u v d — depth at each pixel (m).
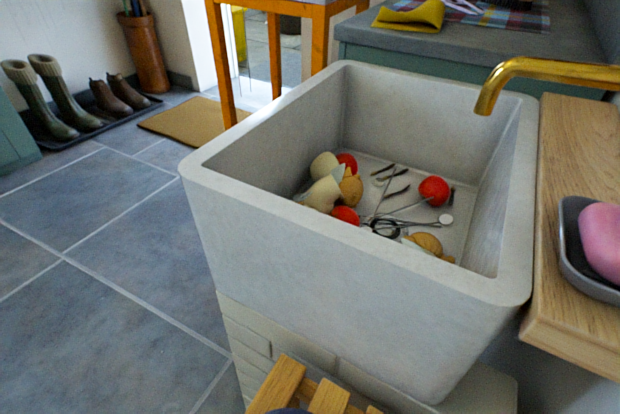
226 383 0.995
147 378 1.001
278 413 0.406
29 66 1.827
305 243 0.359
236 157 0.484
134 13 2.306
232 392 0.978
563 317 0.264
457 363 0.355
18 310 1.156
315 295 0.412
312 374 0.561
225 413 0.938
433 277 0.299
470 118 0.677
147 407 0.945
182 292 1.224
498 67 0.404
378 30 0.722
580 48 0.654
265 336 0.568
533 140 0.498
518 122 0.549
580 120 0.530
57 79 1.944
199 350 1.066
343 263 0.347
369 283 0.346
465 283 0.296
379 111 0.761
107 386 0.983
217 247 0.464
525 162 0.451
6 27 1.846
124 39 2.401
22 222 1.466
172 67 2.584
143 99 2.279
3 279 1.247
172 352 1.060
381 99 0.743
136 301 1.193
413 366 0.396
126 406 0.946
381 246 0.325
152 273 1.283
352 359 0.462
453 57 0.670
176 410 0.941
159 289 1.230
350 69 0.740
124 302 1.187
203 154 0.437
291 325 0.494
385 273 0.324
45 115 1.934
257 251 0.418
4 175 1.706
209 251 0.483
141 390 0.977
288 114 0.578
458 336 0.326
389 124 0.767
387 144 0.798
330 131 0.775
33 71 1.839
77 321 1.130
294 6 0.910
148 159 1.863
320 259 0.363
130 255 1.346
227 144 0.459
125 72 2.482
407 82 0.697
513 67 0.392
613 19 0.657
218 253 0.473
